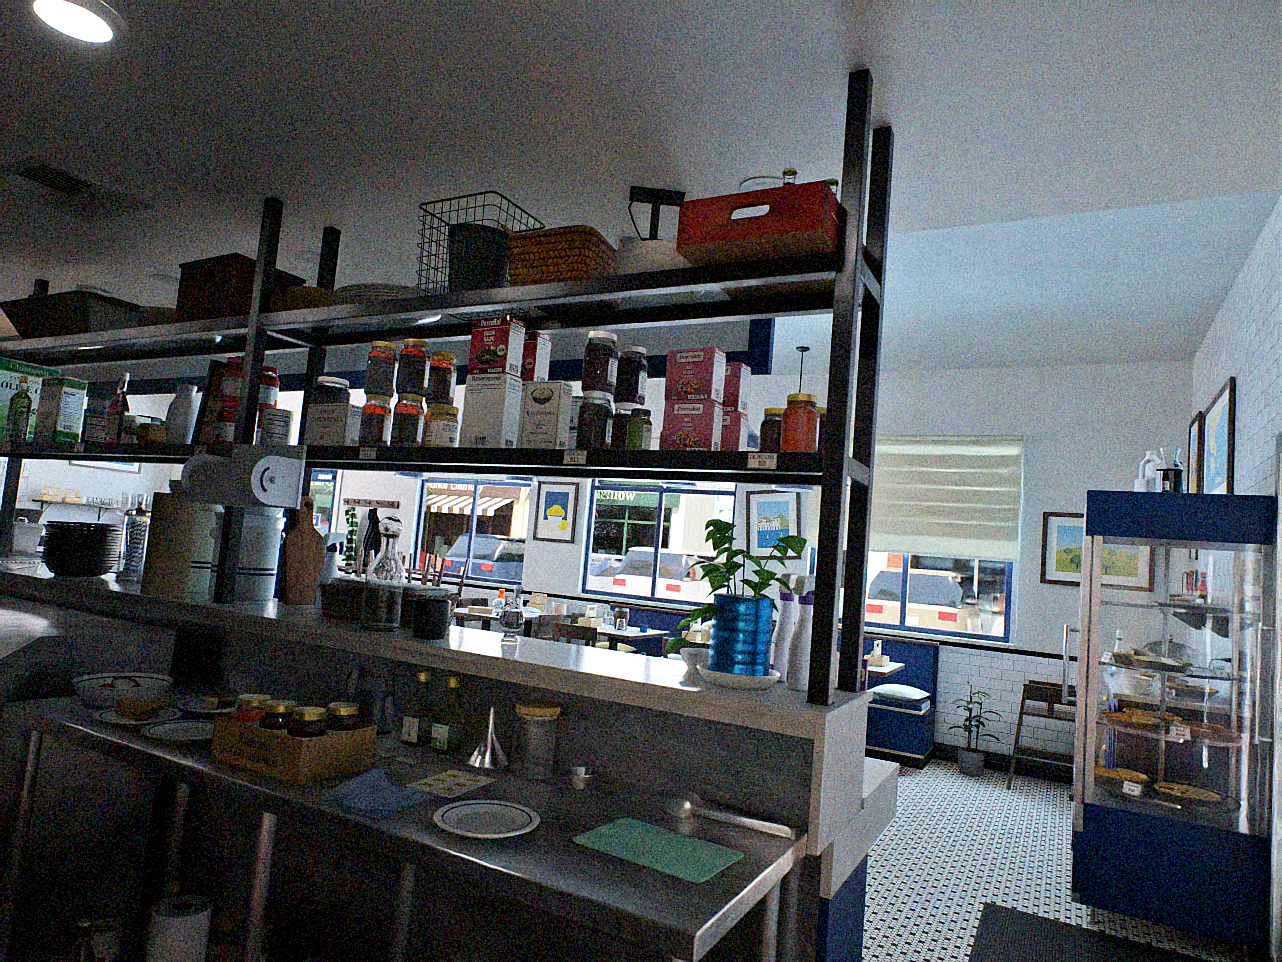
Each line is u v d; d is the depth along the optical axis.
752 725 1.450
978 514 6.223
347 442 2.200
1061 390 6.061
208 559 2.612
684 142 1.893
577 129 1.876
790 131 1.806
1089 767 3.392
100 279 3.440
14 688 1.978
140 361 3.082
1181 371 5.707
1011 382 6.234
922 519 6.418
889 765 1.970
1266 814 3.097
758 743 1.548
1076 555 5.878
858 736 1.609
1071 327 5.192
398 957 1.817
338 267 3.014
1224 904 3.127
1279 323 3.243
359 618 2.182
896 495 6.537
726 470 1.607
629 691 1.577
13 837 1.898
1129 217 3.618
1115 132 1.701
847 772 1.537
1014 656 6.009
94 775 2.147
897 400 6.637
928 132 1.762
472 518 8.739
